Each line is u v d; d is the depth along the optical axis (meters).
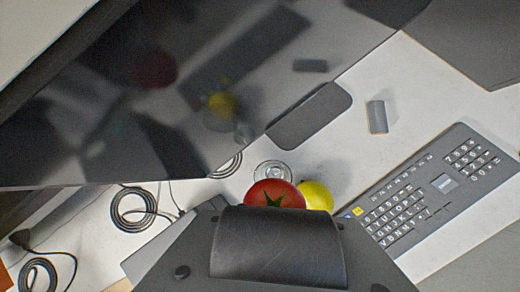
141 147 0.174
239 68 0.165
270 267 0.074
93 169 0.159
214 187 0.500
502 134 0.399
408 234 0.392
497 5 0.301
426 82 0.435
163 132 0.175
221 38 0.128
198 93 0.160
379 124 0.413
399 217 0.398
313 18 0.170
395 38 0.457
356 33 0.249
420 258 0.402
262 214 0.091
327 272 0.072
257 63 0.175
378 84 0.453
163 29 0.101
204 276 0.077
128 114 0.134
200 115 0.188
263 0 0.123
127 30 0.092
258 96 0.229
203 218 0.124
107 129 0.133
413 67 0.443
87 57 0.091
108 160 0.161
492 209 0.389
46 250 0.575
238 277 0.075
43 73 0.086
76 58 0.089
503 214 0.385
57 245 0.570
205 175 0.367
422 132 0.426
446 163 0.397
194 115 0.182
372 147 0.441
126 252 0.527
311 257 0.074
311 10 0.159
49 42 0.060
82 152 0.137
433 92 0.430
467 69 0.406
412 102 0.436
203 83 0.153
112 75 0.105
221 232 0.083
